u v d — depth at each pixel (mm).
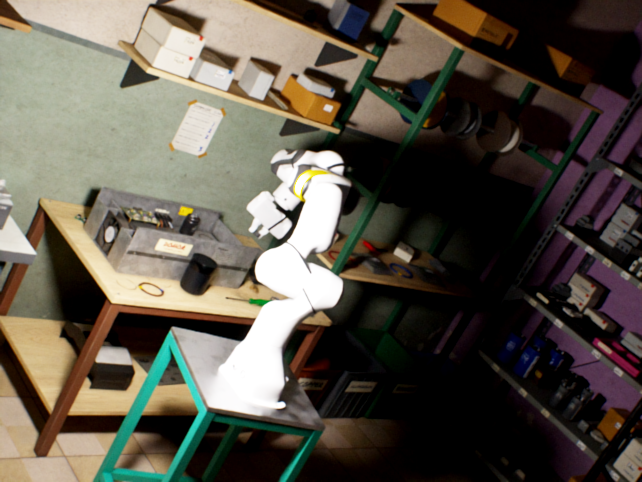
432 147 4209
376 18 3614
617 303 4435
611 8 4377
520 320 4788
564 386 4161
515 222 4887
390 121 3967
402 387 4340
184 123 3375
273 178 3768
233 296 3238
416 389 4420
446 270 4351
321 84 3418
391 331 4817
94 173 3283
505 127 4000
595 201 4584
